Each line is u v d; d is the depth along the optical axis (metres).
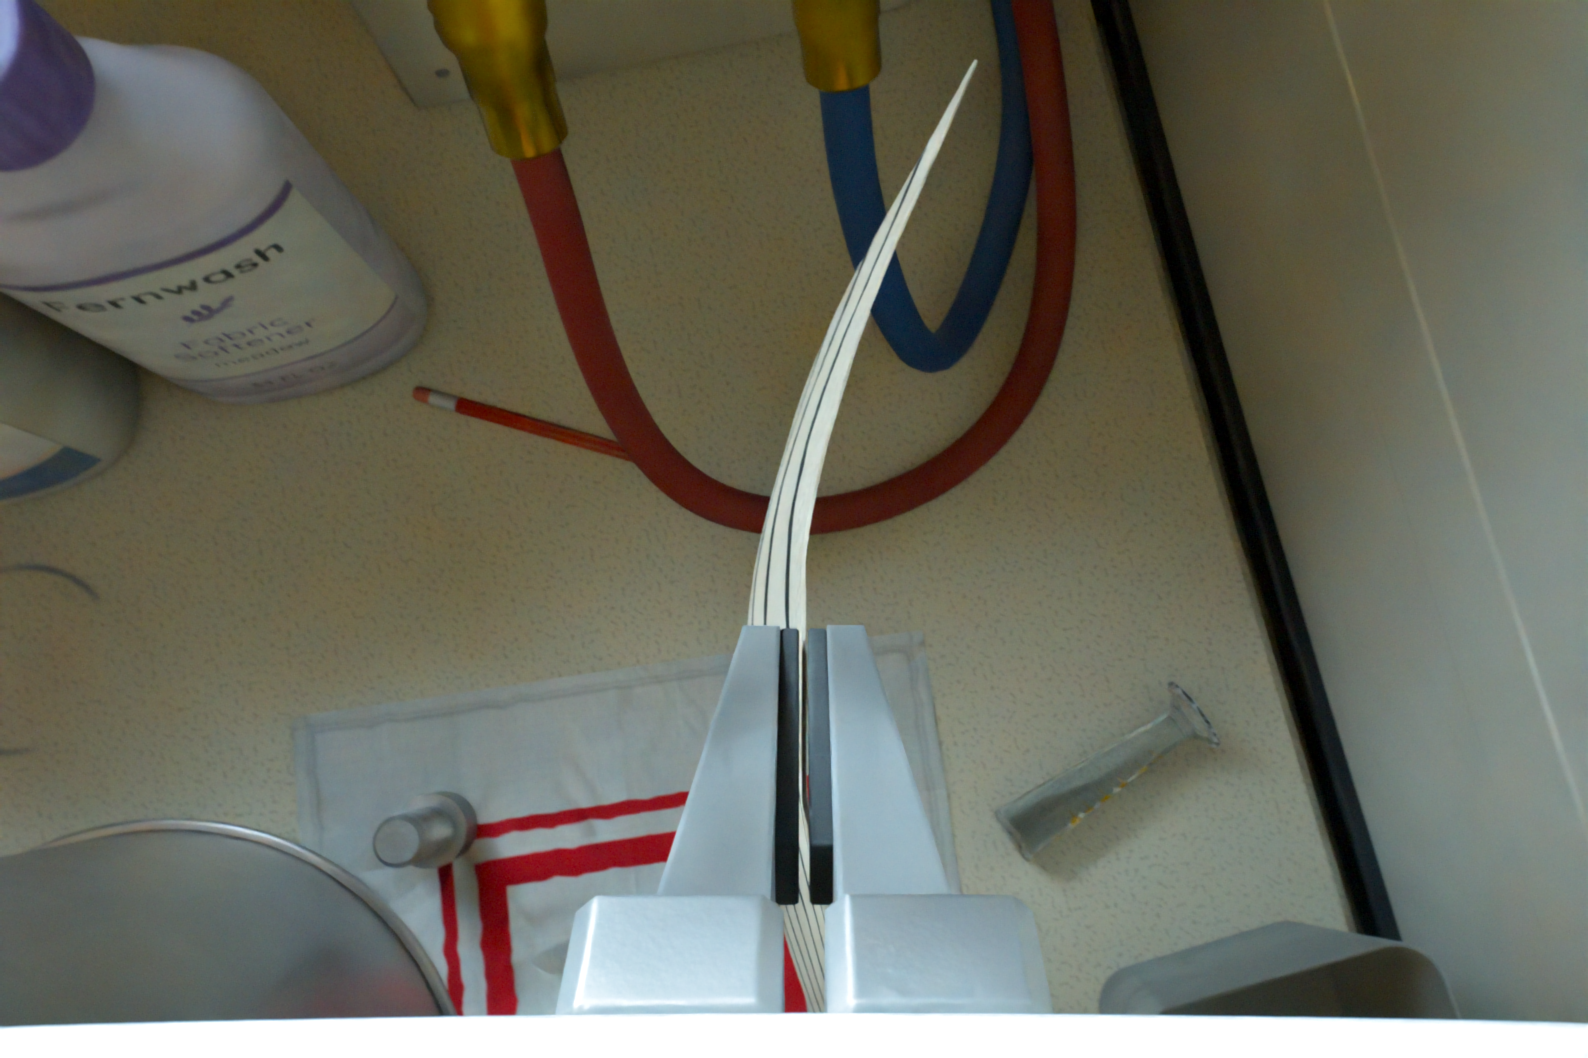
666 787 0.578
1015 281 0.615
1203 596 0.594
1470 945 0.519
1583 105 0.350
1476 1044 0.073
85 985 0.366
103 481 0.598
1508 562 0.430
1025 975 0.087
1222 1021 0.074
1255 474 0.631
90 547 0.594
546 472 0.600
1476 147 0.398
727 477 0.600
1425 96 0.418
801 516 0.171
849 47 0.424
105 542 0.594
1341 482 0.532
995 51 0.631
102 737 0.582
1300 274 0.526
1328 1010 0.566
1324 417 0.534
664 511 0.598
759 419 0.604
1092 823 0.579
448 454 0.601
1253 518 0.630
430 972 0.562
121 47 0.408
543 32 0.409
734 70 0.629
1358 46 0.449
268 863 0.543
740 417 0.605
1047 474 0.602
